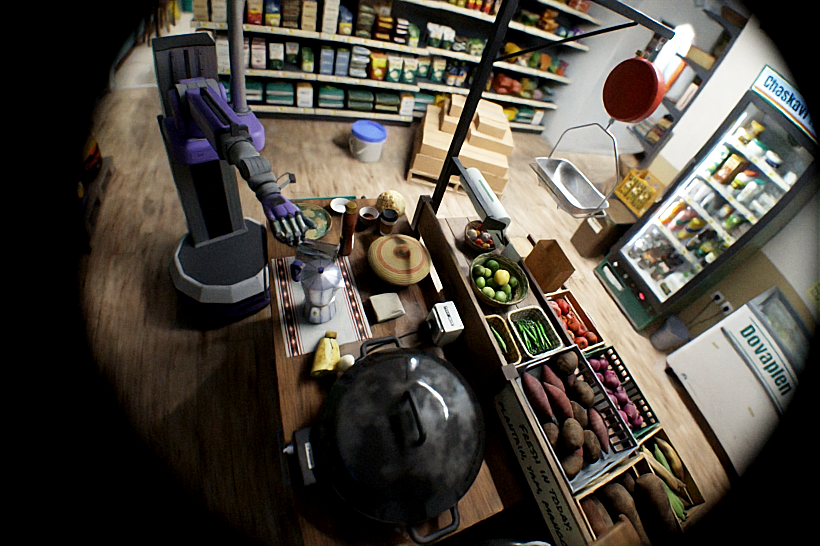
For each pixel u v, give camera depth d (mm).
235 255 1666
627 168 3304
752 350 1739
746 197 1839
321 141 2994
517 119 4239
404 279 1089
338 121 3271
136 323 1480
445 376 859
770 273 2121
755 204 1782
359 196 2639
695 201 2313
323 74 2871
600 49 3638
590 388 1015
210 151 1129
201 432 1286
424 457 694
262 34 2843
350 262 1172
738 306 2337
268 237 1136
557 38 3493
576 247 3012
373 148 2887
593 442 913
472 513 754
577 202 1357
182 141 1068
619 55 3556
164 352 1447
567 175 1422
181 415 1298
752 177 1890
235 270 1609
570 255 2942
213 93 1011
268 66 2703
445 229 1474
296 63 2872
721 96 2319
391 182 2889
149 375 1351
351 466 660
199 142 1092
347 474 654
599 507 789
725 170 1925
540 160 1368
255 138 1224
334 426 710
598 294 2696
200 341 1547
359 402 746
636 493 808
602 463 923
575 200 1363
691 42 3743
